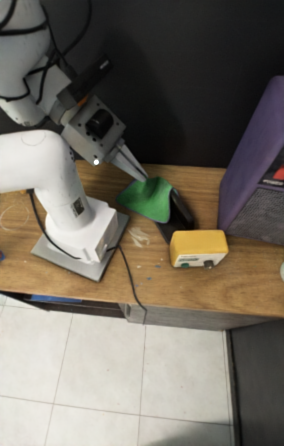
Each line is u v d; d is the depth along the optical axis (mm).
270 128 322
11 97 309
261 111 375
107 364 1138
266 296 461
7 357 1158
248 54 406
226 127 545
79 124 383
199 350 1164
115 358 1152
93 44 416
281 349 727
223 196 529
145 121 553
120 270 497
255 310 447
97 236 440
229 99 484
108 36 403
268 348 803
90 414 1031
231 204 449
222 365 1126
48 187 317
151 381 1097
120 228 534
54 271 497
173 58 425
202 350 1164
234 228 488
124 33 397
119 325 1235
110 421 1017
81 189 378
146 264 503
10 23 245
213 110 510
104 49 422
